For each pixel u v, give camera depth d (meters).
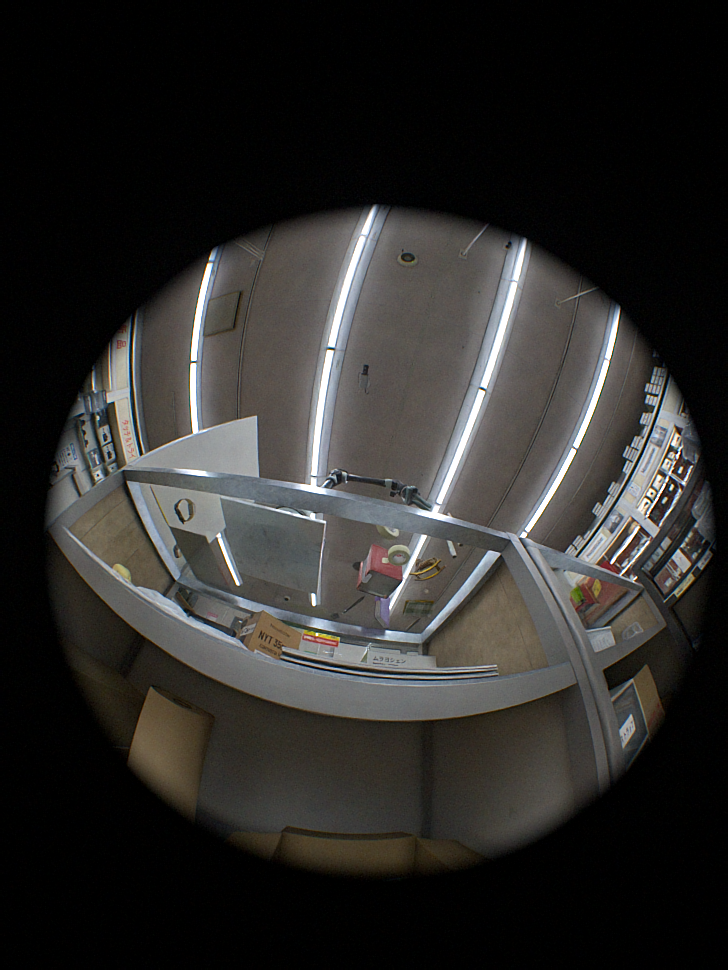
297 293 0.773
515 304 0.678
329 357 1.188
